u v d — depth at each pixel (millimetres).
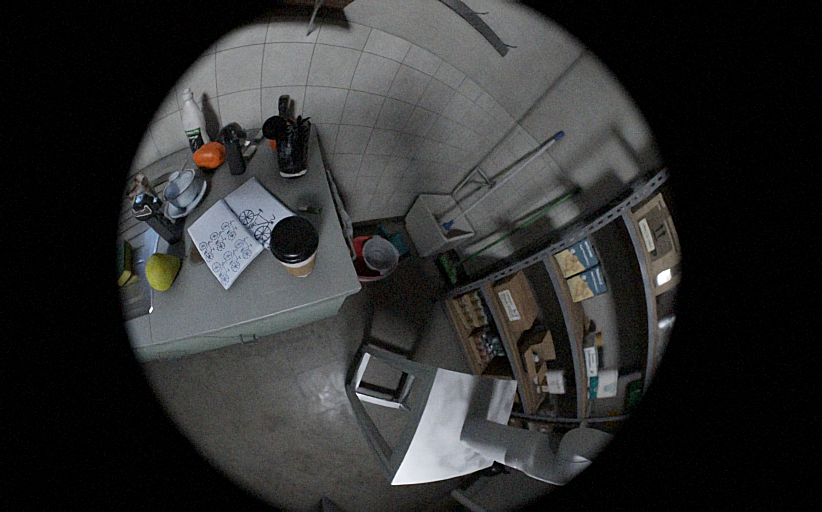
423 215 1240
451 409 278
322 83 323
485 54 306
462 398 299
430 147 815
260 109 291
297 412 620
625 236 326
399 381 967
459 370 1165
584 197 564
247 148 300
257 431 422
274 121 192
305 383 737
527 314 766
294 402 647
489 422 240
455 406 284
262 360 682
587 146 435
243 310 190
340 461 523
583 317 586
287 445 459
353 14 126
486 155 1036
